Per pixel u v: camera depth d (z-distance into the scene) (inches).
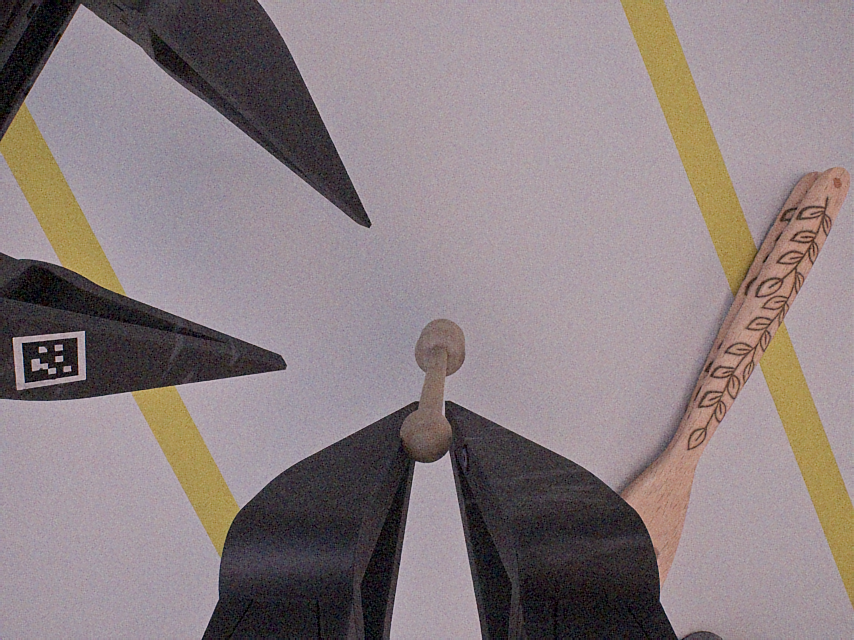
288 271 10.95
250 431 11.21
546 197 11.17
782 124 11.36
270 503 2.92
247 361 5.49
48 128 10.38
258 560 2.61
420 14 10.65
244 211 10.78
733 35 11.11
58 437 10.95
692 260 11.51
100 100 10.40
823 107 11.39
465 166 10.99
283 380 11.16
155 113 10.49
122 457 11.08
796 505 12.23
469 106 10.88
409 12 10.63
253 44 4.14
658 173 11.28
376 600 3.76
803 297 11.76
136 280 10.76
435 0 10.64
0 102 4.42
